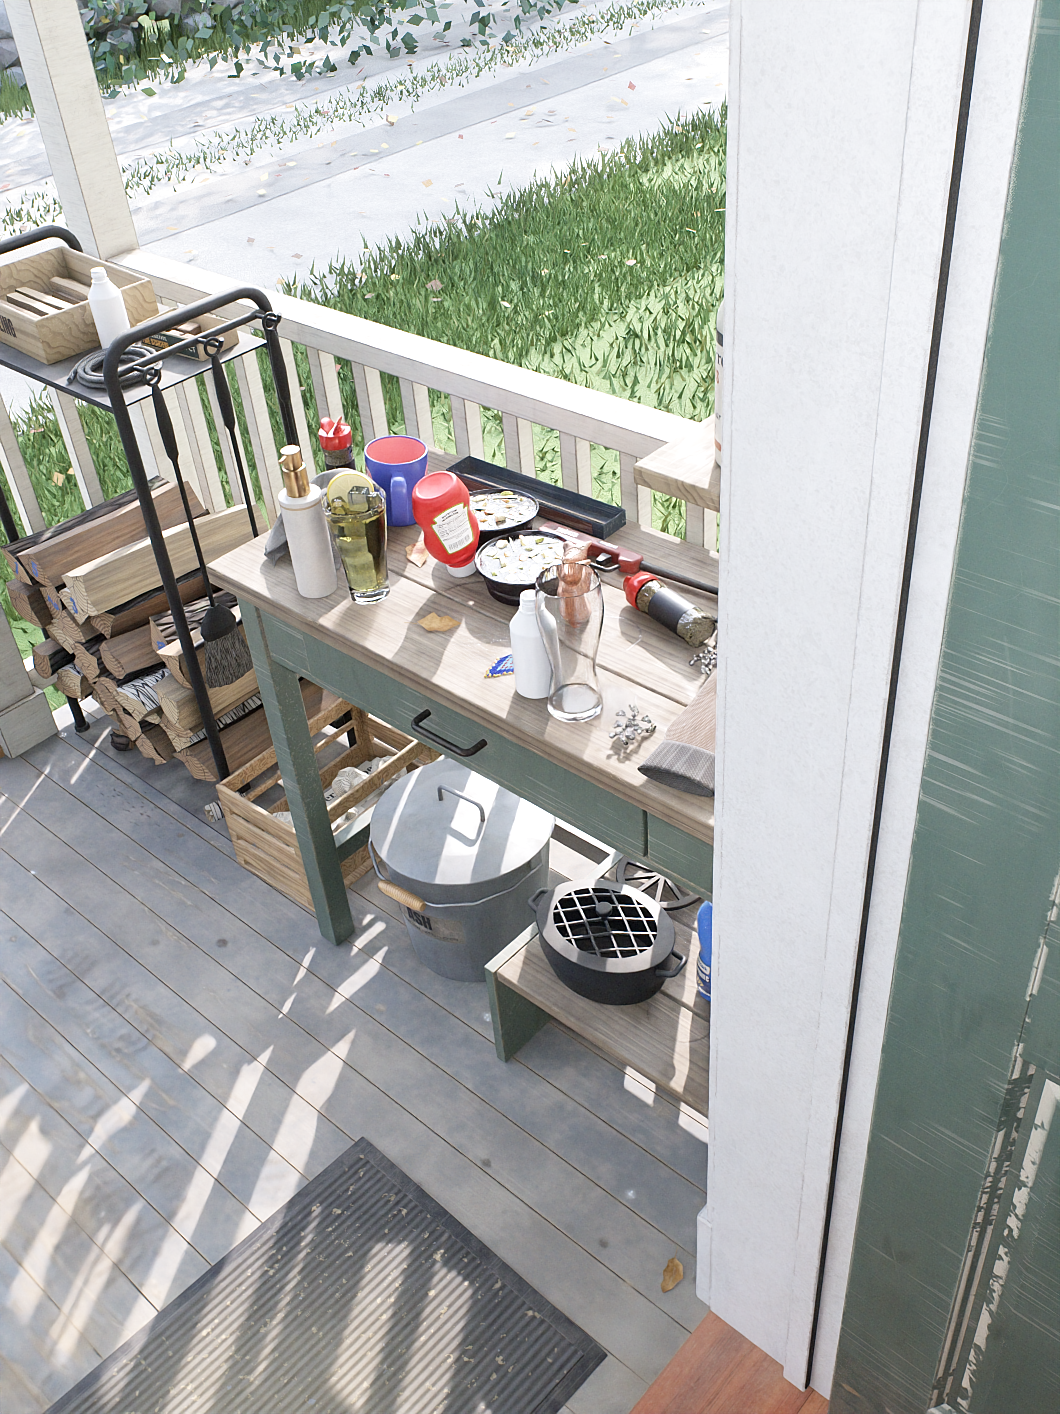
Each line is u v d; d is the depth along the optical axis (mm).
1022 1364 1262
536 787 1626
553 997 1933
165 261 2529
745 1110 1452
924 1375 1387
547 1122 2024
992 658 862
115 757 2792
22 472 2634
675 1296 1796
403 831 2136
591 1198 1919
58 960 2363
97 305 2135
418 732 1679
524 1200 1924
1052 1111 1059
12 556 2535
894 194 796
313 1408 1709
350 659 1779
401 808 2180
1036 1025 1009
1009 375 754
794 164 831
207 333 2072
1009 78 718
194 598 2549
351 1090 2096
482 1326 1777
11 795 2727
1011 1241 1185
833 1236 1462
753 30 804
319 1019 2212
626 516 1964
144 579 2447
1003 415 770
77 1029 2233
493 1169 1968
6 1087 2150
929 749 939
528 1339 1758
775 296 890
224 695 2418
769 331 908
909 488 881
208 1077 2136
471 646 1670
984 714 890
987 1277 1243
